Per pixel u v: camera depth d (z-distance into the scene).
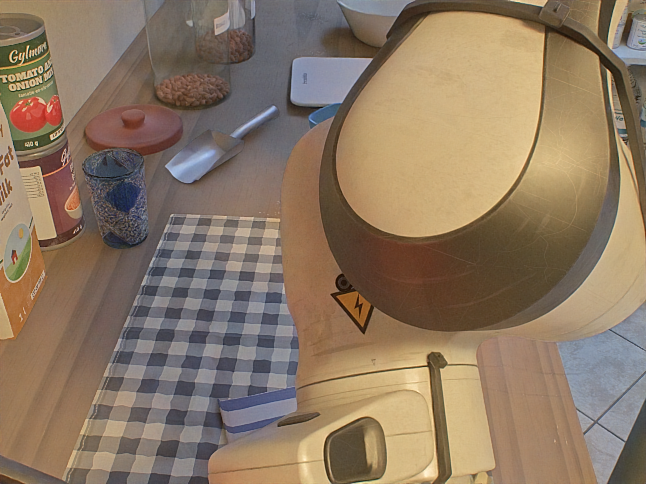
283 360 0.590
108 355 0.591
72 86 0.977
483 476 0.486
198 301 0.648
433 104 0.203
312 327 0.321
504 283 0.200
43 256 0.699
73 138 0.901
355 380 0.297
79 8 0.984
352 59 1.094
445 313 0.213
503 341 0.616
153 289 0.660
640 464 0.987
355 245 0.219
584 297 0.239
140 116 0.893
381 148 0.209
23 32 0.602
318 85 1.010
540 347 0.611
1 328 0.594
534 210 0.191
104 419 0.534
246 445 0.278
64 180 0.682
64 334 0.610
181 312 0.635
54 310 0.635
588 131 0.194
